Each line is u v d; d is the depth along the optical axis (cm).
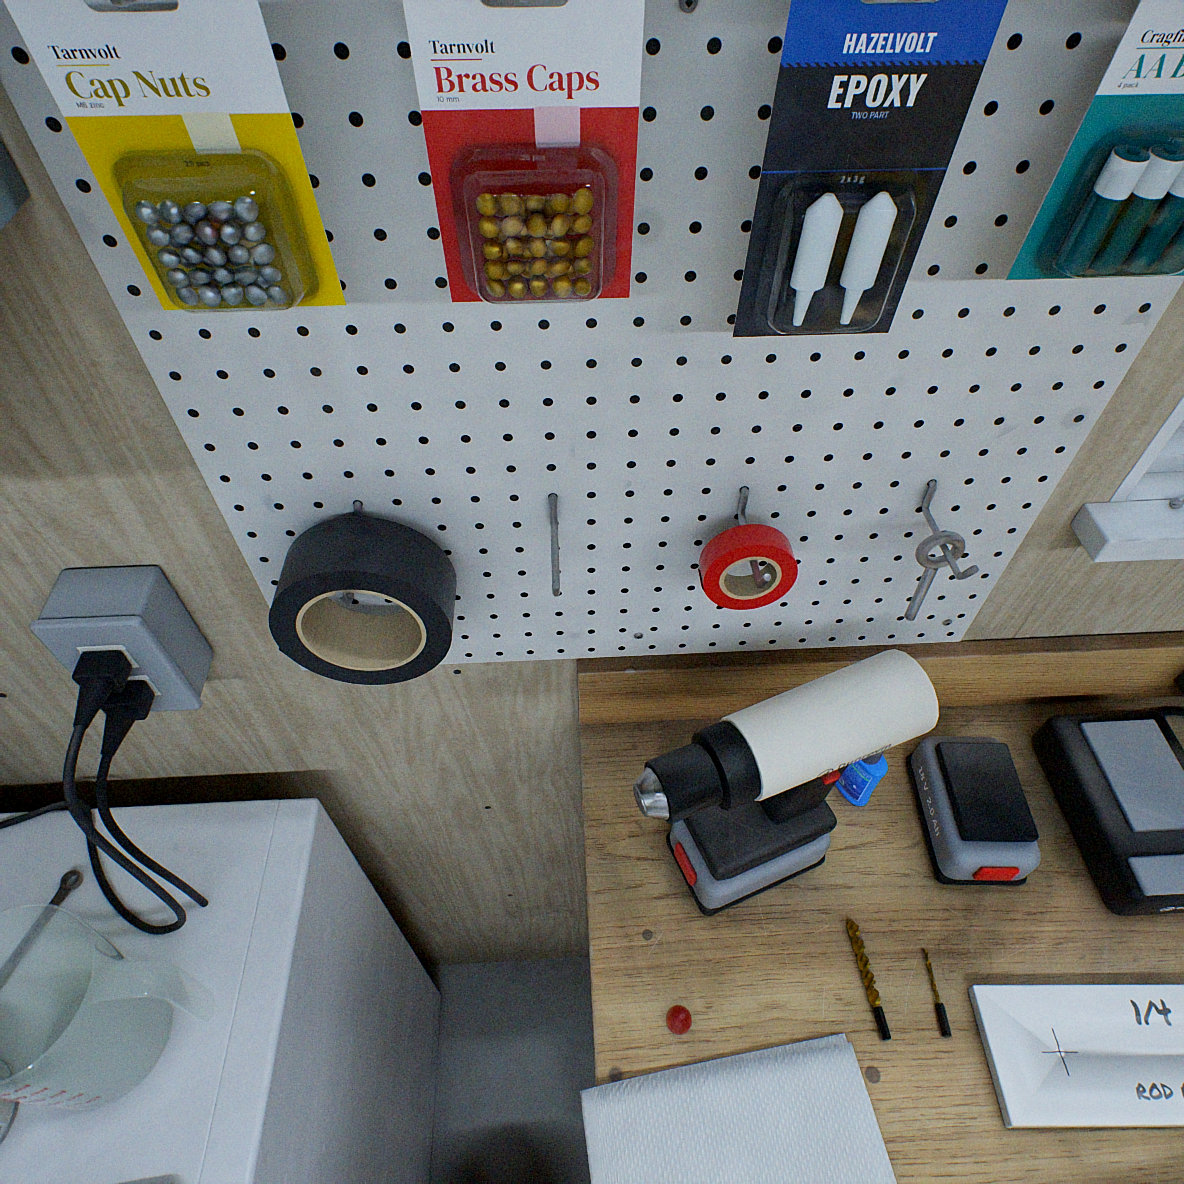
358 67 32.5
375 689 73.0
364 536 49.2
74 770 52.2
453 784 89.0
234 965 67.1
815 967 62.6
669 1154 54.2
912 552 58.5
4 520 54.1
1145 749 68.7
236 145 29.5
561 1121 130.9
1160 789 66.3
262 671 69.8
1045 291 42.3
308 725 77.3
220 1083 61.7
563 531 54.6
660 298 41.4
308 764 83.4
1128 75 29.1
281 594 48.3
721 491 52.5
